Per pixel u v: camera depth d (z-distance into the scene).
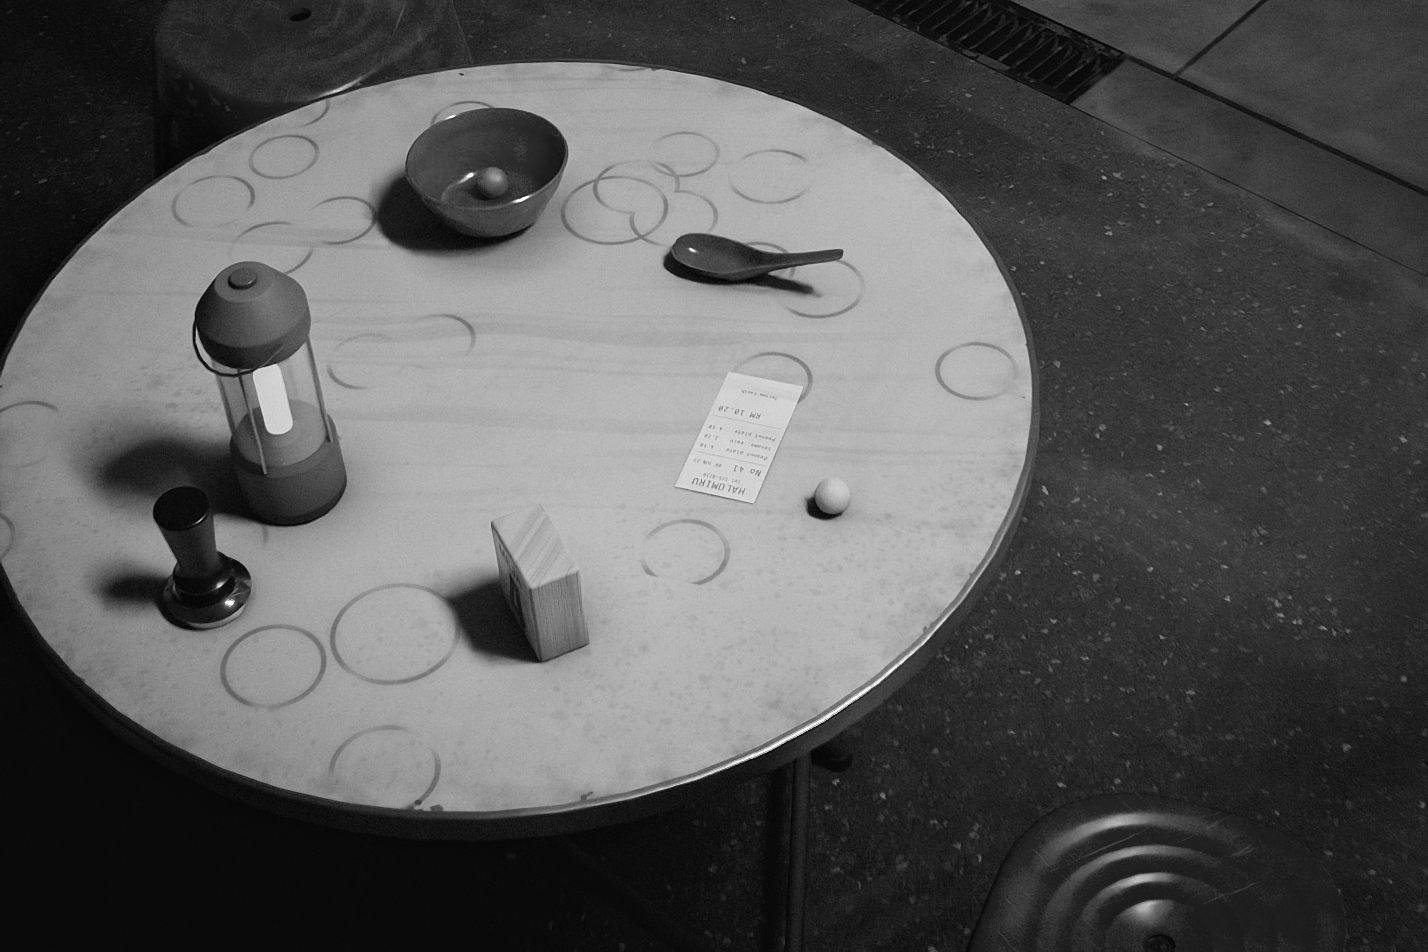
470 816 1.222
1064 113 2.976
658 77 1.849
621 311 1.600
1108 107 2.982
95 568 1.400
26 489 1.465
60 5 3.346
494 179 1.691
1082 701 2.130
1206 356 2.551
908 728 2.118
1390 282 2.636
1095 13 3.177
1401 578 2.228
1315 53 3.060
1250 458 2.402
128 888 1.960
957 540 1.390
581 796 1.233
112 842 1.937
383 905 1.962
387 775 1.250
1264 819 1.982
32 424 1.521
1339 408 2.458
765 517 1.418
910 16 3.203
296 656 1.332
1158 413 2.475
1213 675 2.143
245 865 2.004
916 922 1.918
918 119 2.983
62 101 3.125
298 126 1.815
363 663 1.326
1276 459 2.398
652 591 1.368
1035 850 1.492
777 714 1.278
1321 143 2.891
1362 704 2.089
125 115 3.088
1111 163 2.877
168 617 1.362
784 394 1.516
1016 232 2.768
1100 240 2.744
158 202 1.736
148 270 1.664
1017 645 2.200
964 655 2.194
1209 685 2.132
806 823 1.937
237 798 1.261
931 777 2.063
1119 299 2.647
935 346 1.549
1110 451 2.430
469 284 1.634
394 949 1.680
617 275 1.635
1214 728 2.084
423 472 1.469
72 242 2.847
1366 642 2.159
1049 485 2.392
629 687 1.302
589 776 1.245
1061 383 2.529
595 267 1.644
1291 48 3.074
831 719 1.276
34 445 1.502
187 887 1.981
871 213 1.680
